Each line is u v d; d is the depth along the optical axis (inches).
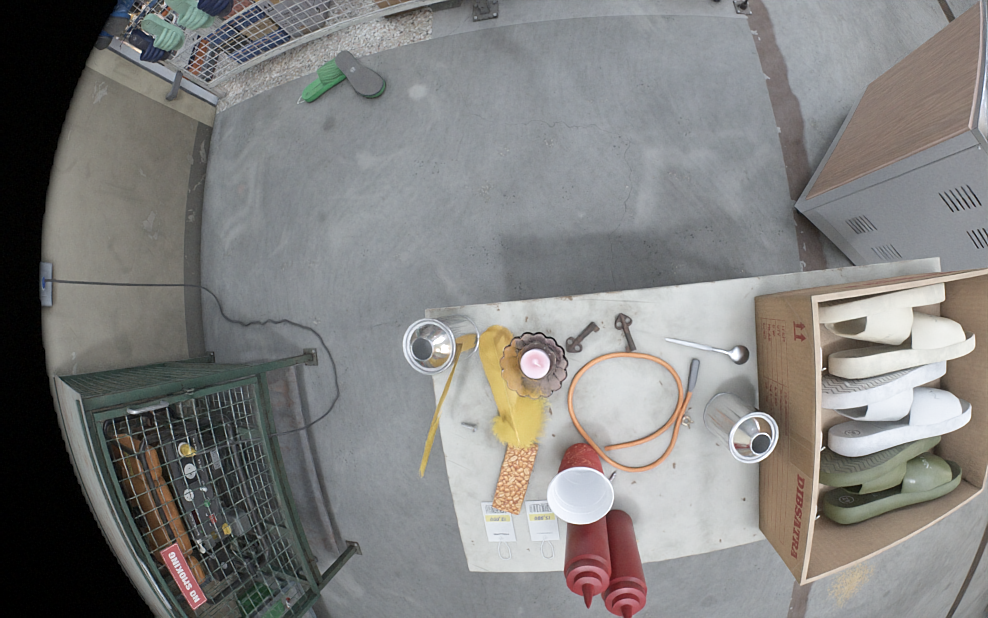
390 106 51.17
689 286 20.23
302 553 35.43
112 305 28.73
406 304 50.07
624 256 50.30
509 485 19.20
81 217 20.83
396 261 50.29
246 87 51.59
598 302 20.20
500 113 51.07
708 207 50.55
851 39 51.81
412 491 49.04
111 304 28.51
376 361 49.77
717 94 51.20
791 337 16.09
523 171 50.74
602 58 51.40
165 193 40.91
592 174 50.71
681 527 19.70
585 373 20.06
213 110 50.66
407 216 50.52
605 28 51.61
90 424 11.05
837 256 50.31
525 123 51.00
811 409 14.43
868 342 19.78
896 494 16.36
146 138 34.31
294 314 50.00
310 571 35.43
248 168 50.93
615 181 50.68
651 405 19.99
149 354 36.08
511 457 19.31
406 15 51.84
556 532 19.63
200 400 46.28
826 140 50.99
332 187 50.72
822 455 18.61
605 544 15.04
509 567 19.60
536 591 48.40
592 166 50.76
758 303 19.65
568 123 50.99
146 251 36.99
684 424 19.75
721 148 50.88
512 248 50.35
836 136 46.86
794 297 15.65
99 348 24.69
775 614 47.97
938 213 27.02
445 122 51.03
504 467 19.27
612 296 20.21
